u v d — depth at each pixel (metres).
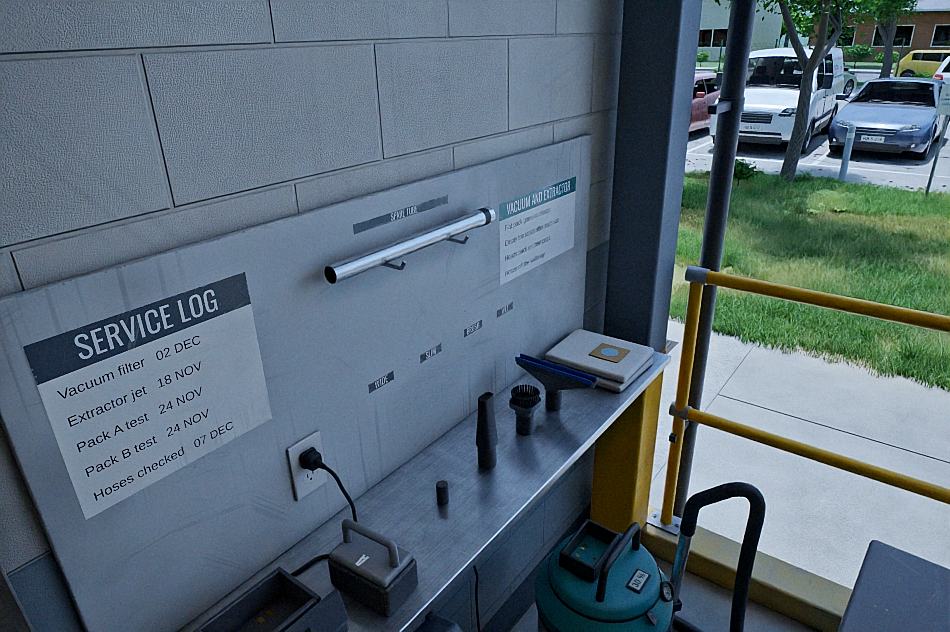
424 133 1.203
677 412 2.144
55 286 0.735
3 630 0.766
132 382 0.837
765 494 3.605
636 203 1.791
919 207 8.707
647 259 1.830
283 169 0.969
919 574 1.368
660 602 1.586
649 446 2.164
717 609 2.121
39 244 0.725
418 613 1.013
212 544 1.004
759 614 2.097
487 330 1.512
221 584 1.037
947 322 1.577
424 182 1.211
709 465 3.862
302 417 1.098
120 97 0.759
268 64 0.907
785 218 8.313
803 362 5.013
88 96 0.731
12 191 0.692
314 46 0.962
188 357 0.895
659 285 1.875
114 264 0.799
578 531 1.687
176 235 0.856
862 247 7.318
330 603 0.941
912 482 1.763
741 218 8.628
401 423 1.327
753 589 2.125
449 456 1.389
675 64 1.600
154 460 0.888
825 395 4.555
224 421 0.969
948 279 6.155
